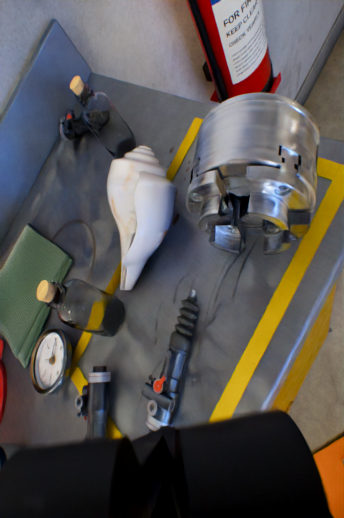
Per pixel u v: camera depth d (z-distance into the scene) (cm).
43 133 47.3
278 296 23.7
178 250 30.2
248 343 24.0
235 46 58.1
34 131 46.2
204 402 24.5
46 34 42.6
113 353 30.9
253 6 54.4
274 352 22.8
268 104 18.2
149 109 38.9
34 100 44.5
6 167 45.1
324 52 120.7
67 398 32.4
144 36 58.4
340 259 22.3
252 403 22.6
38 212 46.1
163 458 8.4
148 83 63.3
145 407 27.2
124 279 30.9
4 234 48.8
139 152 27.4
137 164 26.1
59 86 46.4
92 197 40.1
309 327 23.0
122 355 30.2
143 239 26.5
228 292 26.1
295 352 22.4
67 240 40.3
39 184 48.3
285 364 22.2
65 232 41.0
